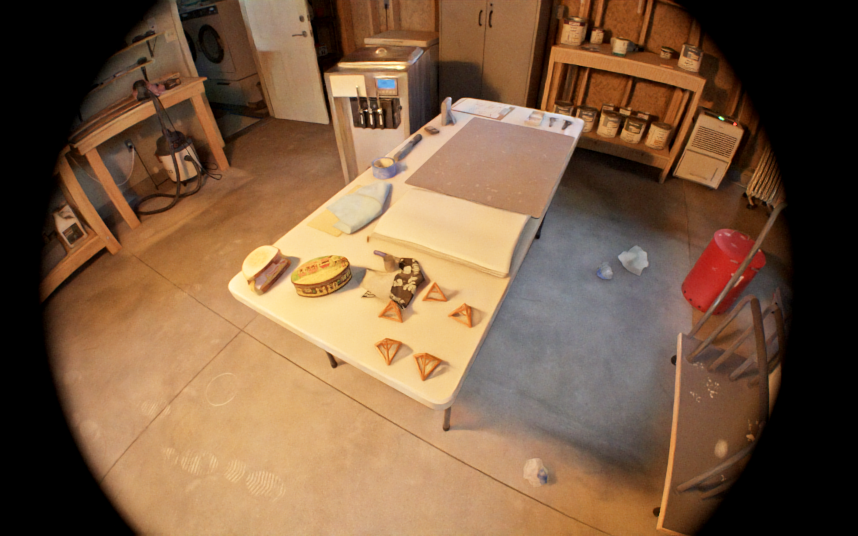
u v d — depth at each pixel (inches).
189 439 53.27
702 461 42.35
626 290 73.00
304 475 49.63
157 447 52.01
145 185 113.40
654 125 97.51
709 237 84.82
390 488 48.20
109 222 101.69
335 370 62.29
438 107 138.77
